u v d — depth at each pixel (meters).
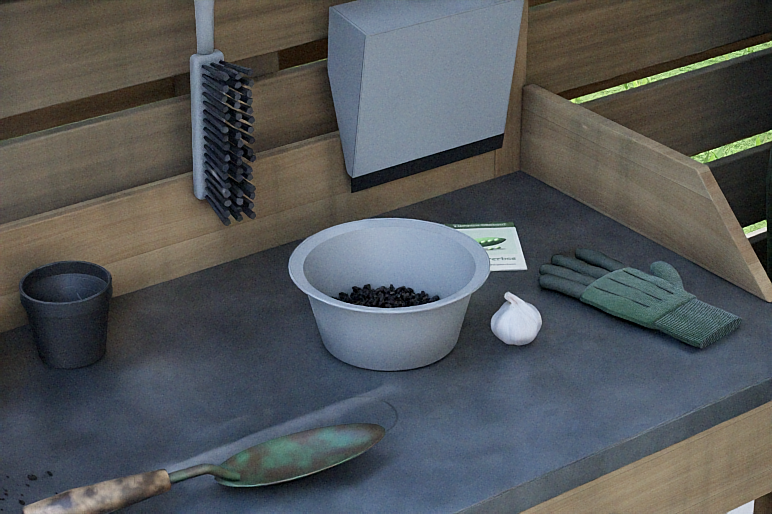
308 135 1.989
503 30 1.936
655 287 1.798
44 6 1.731
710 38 2.326
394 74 1.872
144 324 1.770
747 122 2.438
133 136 1.851
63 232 1.756
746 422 1.682
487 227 1.956
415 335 1.656
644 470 1.615
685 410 1.618
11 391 1.656
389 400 1.637
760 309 1.789
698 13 2.294
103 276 1.710
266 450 1.543
